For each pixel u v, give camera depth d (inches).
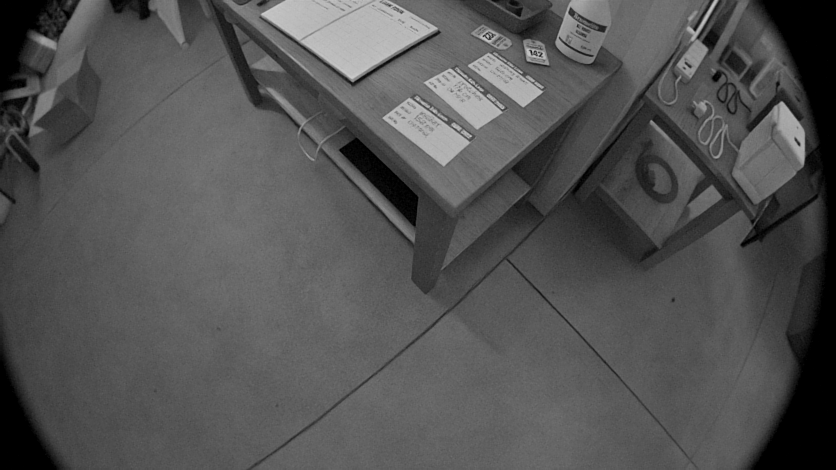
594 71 25.79
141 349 44.52
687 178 48.45
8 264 48.04
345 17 26.92
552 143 38.61
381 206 45.91
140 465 37.36
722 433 38.41
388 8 27.37
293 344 46.03
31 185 55.59
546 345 46.06
